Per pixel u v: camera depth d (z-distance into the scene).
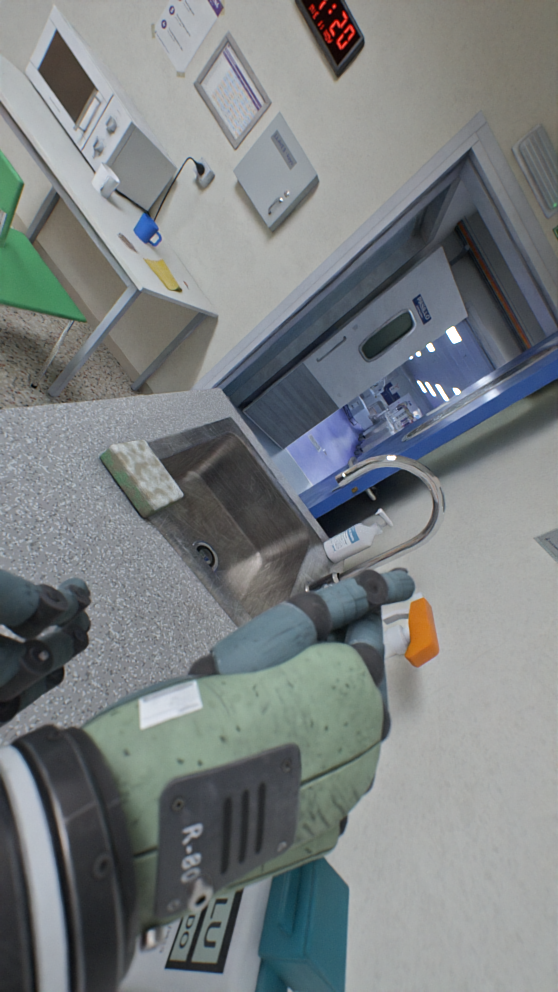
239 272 1.850
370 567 0.697
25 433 0.412
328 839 0.120
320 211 1.666
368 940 0.332
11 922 0.057
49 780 0.073
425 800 0.399
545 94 1.358
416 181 1.535
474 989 0.273
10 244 1.262
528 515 0.721
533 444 0.976
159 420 0.649
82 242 2.007
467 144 1.450
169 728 0.091
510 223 1.505
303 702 0.105
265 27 1.493
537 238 1.500
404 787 0.425
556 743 0.369
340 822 0.127
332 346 3.075
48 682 0.150
